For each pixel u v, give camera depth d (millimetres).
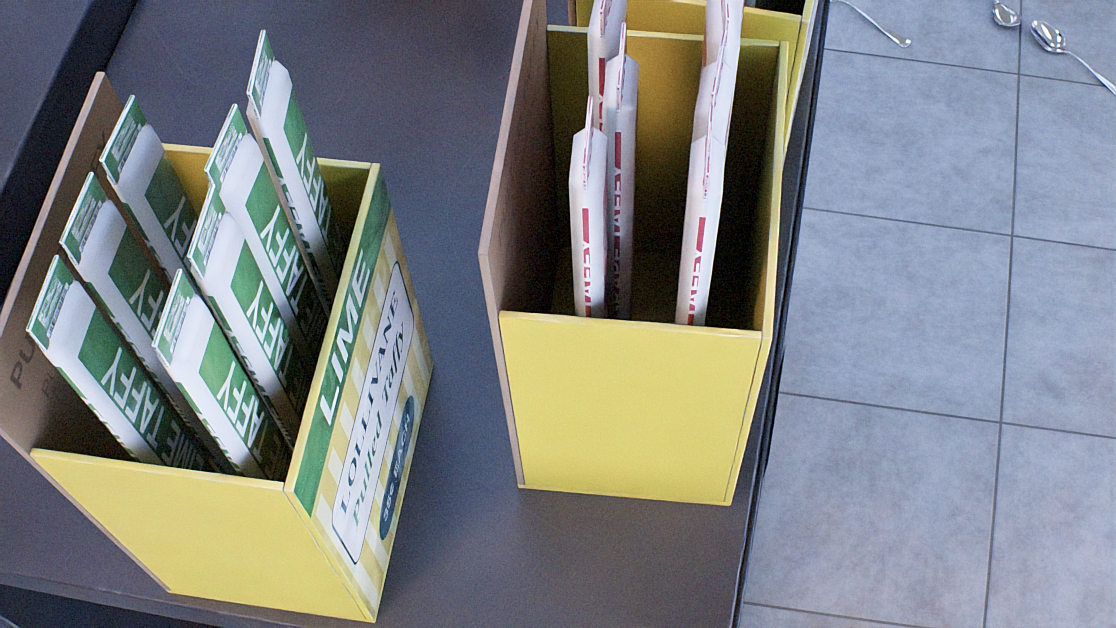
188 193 519
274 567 518
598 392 502
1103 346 1990
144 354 443
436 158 690
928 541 1861
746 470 606
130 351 510
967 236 2087
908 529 1870
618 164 432
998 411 1948
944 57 2250
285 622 580
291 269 461
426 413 624
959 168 2145
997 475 1902
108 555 596
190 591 578
